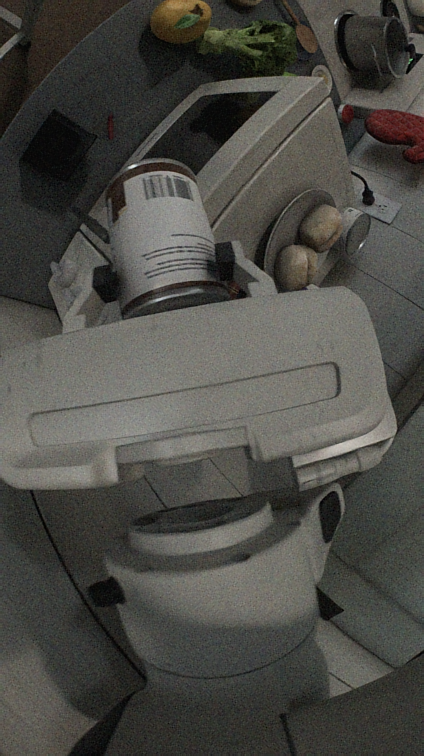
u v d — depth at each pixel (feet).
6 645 0.177
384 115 1.352
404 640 0.464
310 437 0.329
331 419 0.335
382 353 1.642
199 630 0.174
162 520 0.329
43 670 0.178
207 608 0.185
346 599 0.633
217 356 0.366
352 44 1.125
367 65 1.291
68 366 0.357
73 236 1.278
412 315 1.558
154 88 0.963
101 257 1.012
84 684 0.197
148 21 0.613
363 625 0.568
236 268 0.473
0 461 0.281
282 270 1.142
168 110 1.109
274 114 0.710
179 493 0.920
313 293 0.406
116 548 0.284
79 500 0.632
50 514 0.531
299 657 0.180
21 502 0.497
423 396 0.689
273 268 1.188
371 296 1.724
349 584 0.645
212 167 0.788
